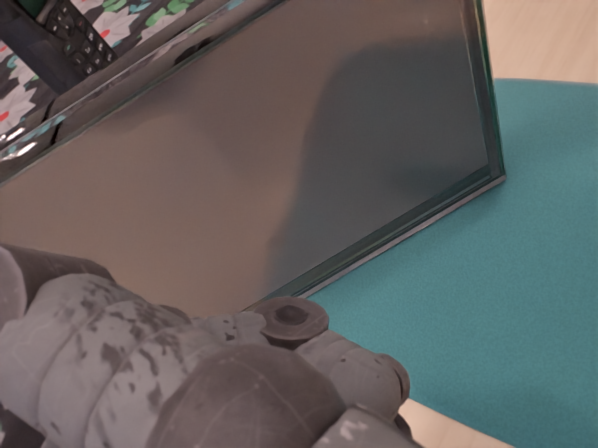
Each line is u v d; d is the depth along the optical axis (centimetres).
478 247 19.0
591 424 14.5
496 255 18.5
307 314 9.2
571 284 16.9
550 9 24.4
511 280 17.8
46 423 5.0
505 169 19.7
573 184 18.8
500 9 25.8
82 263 6.7
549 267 17.5
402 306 18.9
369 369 8.0
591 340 15.7
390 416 8.0
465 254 19.1
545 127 20.7
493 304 17.6
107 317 5.3
